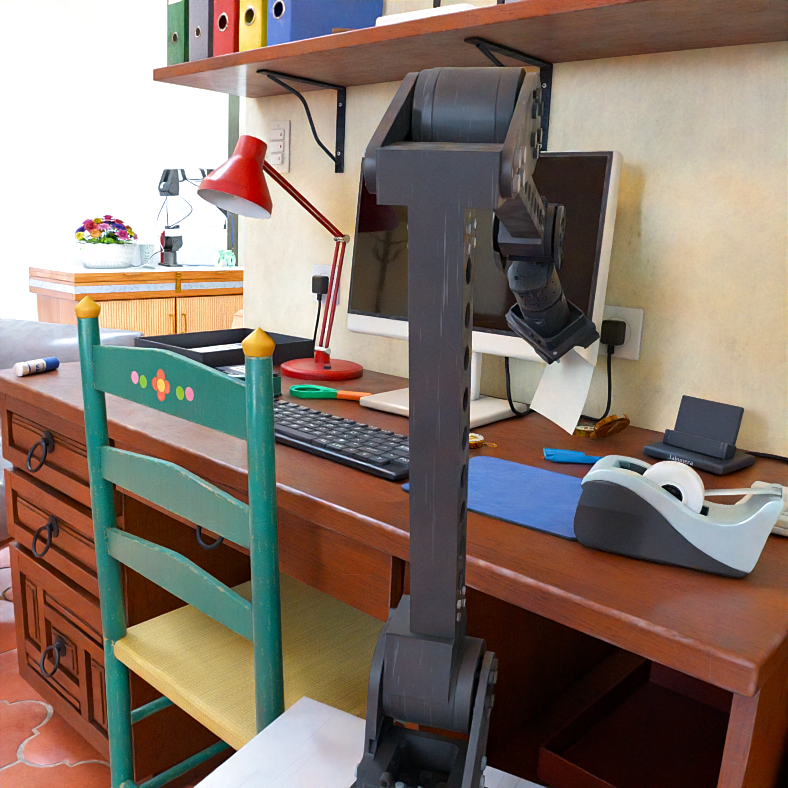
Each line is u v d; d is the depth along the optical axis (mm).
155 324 3710
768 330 1131
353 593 880
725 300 1168
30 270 3648
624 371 1293
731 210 1145
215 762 1514
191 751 1451
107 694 1147
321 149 1701
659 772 960
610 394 1281
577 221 1166
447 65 1362
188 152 4237
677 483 741
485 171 414
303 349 1743
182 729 1426
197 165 4293
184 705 1010
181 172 3797
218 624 1186
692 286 1199
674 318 1224
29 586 1531
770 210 1108
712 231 1168
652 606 656
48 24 3566
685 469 739
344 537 879
